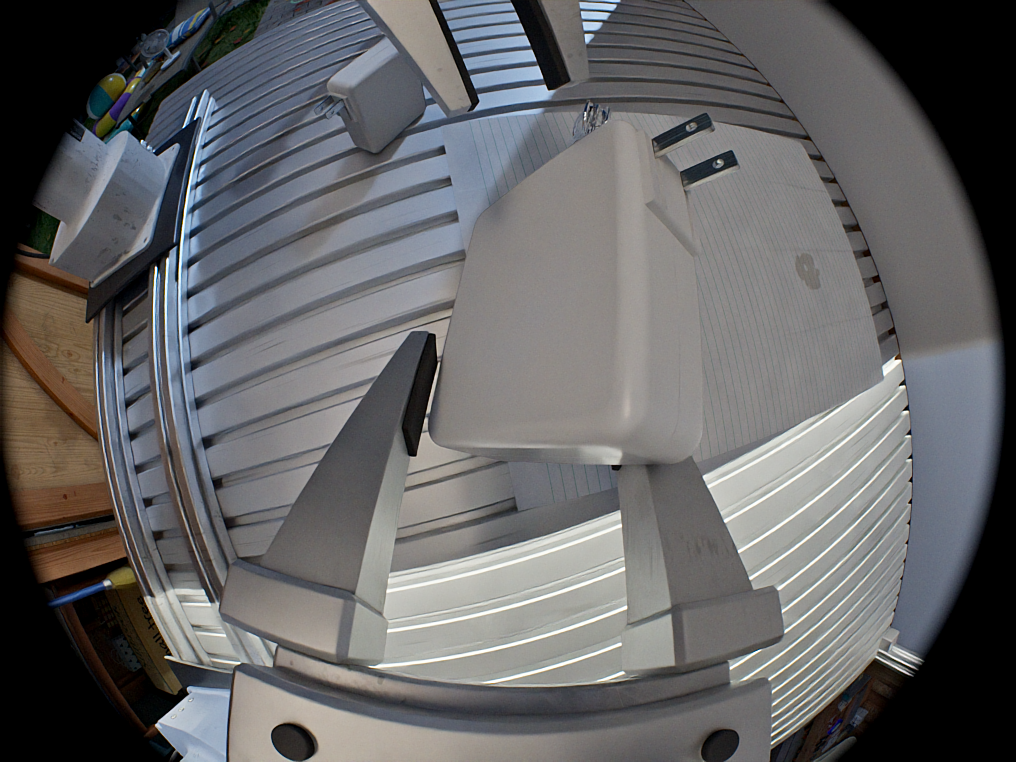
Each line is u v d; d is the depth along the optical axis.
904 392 0.242
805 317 0.242
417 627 0.217
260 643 0.190
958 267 0.120
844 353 0.241
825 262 0.249
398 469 0.076
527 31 0.058
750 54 0.267
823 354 0.240
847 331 0.243
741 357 0.237
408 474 0.226
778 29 0.189
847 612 0.221
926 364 0.203
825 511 0.229
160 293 0.201
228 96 0.254
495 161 0.245
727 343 0.238
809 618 0.219
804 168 0.259
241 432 0.236
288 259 0.236
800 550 0.226
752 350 0.238
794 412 0.235
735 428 0.233
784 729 0.202
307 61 0.259
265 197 0.241
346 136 0.246
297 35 0.264
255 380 0.240
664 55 0.267
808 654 0.215
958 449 0.151
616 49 0.265
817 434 0.234
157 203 0.197
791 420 0.234
